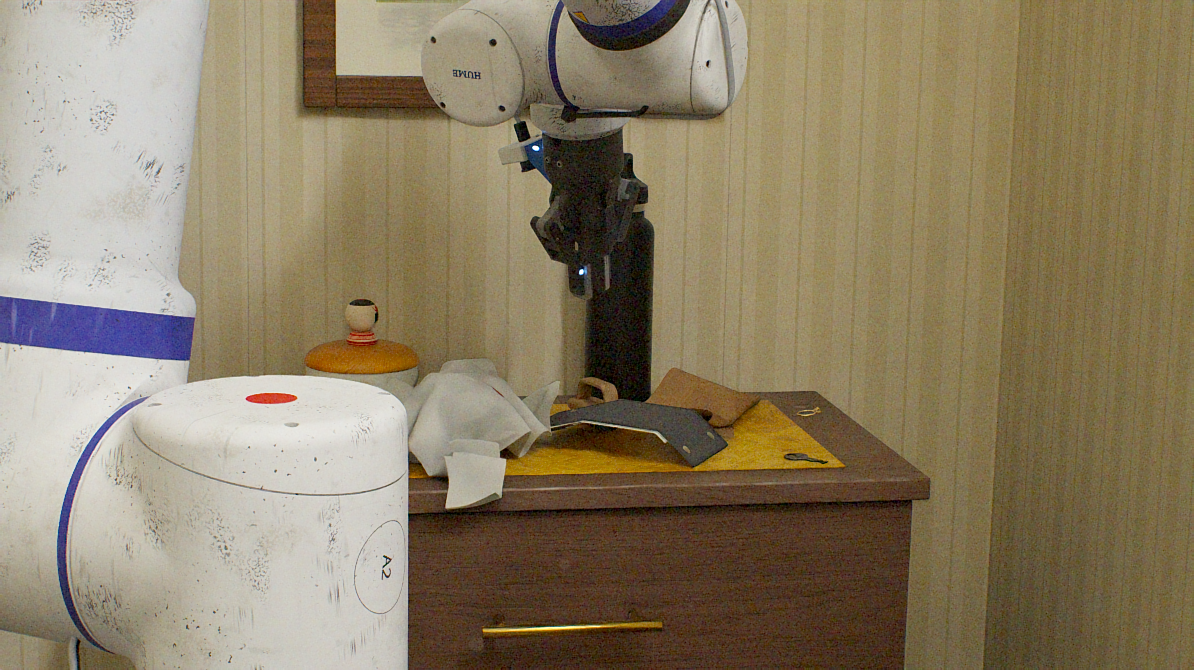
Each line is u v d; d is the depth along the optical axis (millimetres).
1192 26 1897
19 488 1191
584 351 2297
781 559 1965
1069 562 2193
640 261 2187
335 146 2207
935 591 2424
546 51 1689
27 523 1185
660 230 2287
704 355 2322
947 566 2421
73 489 1176
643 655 1958
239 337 2227
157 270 1256
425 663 1921
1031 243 2287
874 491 1956
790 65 2278
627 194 1967
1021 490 2325
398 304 2250
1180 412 1930
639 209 2191
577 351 2295
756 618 1971
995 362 2385
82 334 1209
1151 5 1981
